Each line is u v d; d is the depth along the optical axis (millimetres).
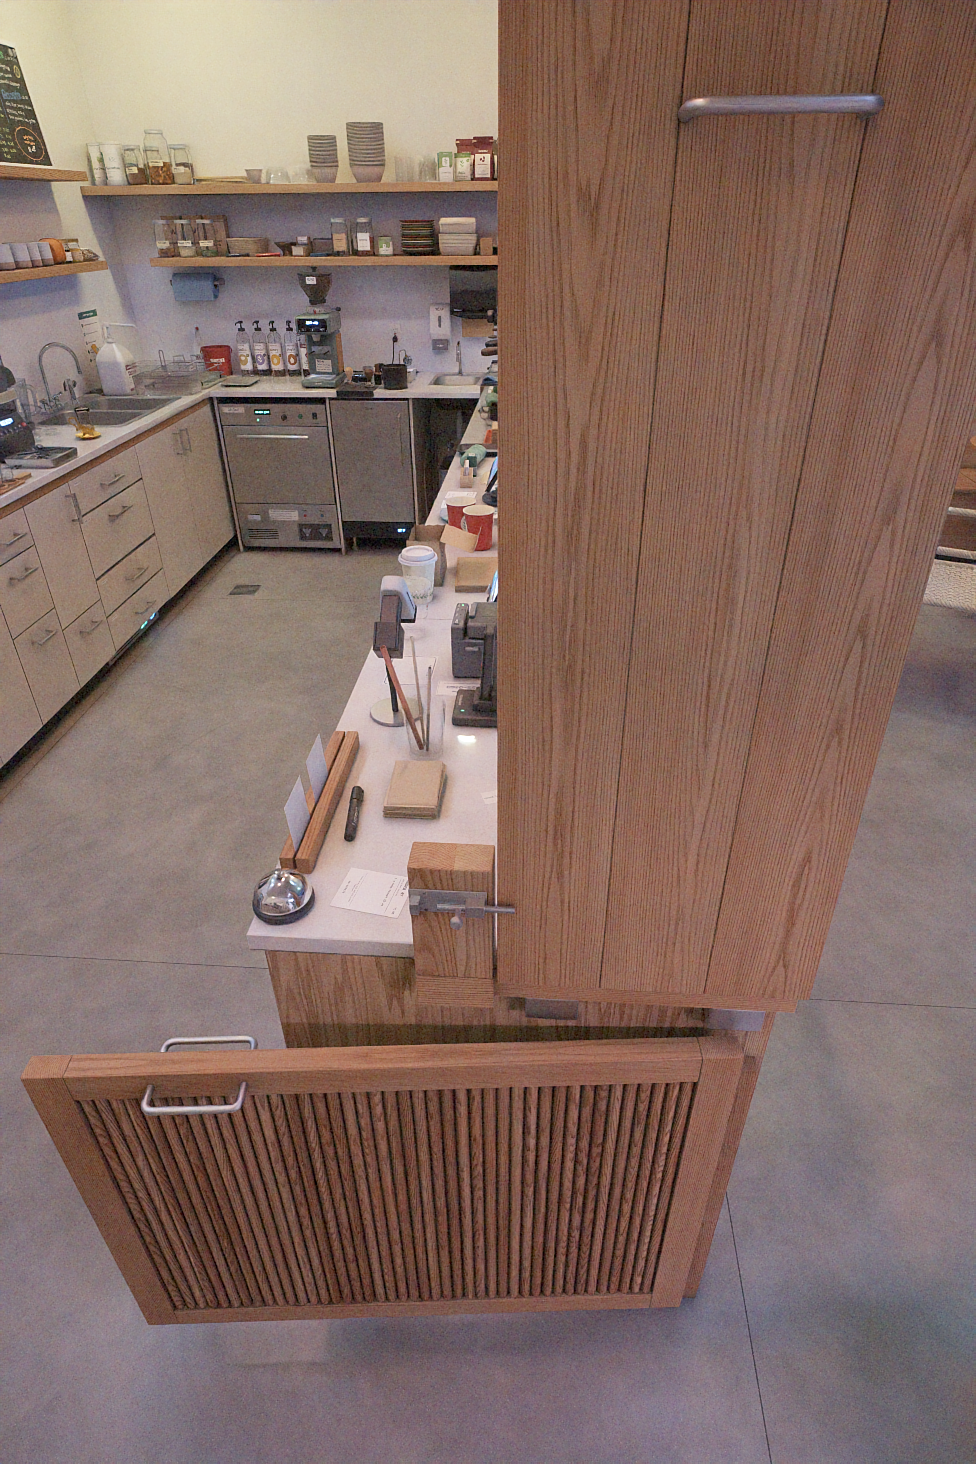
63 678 3192
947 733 3165
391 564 4722
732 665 770
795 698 782
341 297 4666
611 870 908
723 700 789
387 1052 1058
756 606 739
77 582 3264
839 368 635
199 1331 1495
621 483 692
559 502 705
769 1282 1556
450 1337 1484
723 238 597
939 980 2158
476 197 4367
